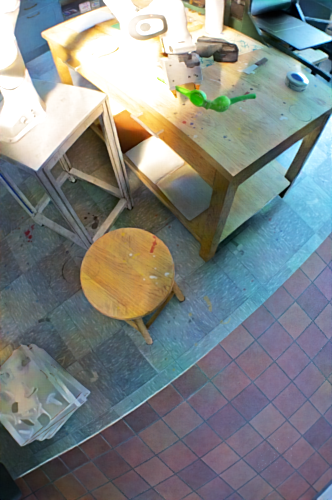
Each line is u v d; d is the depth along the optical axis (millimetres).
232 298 1509
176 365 1386
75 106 929
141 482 1130
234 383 1340
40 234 1676
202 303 1503
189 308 1495
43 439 1108
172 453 1202
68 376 1258
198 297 1516
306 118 896
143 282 936
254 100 925
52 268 1593
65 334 1451
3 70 636
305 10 2169
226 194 944
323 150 1888
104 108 978
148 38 643
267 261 1580
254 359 1382
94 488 1107
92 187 1790
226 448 1202
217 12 1006
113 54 1069
